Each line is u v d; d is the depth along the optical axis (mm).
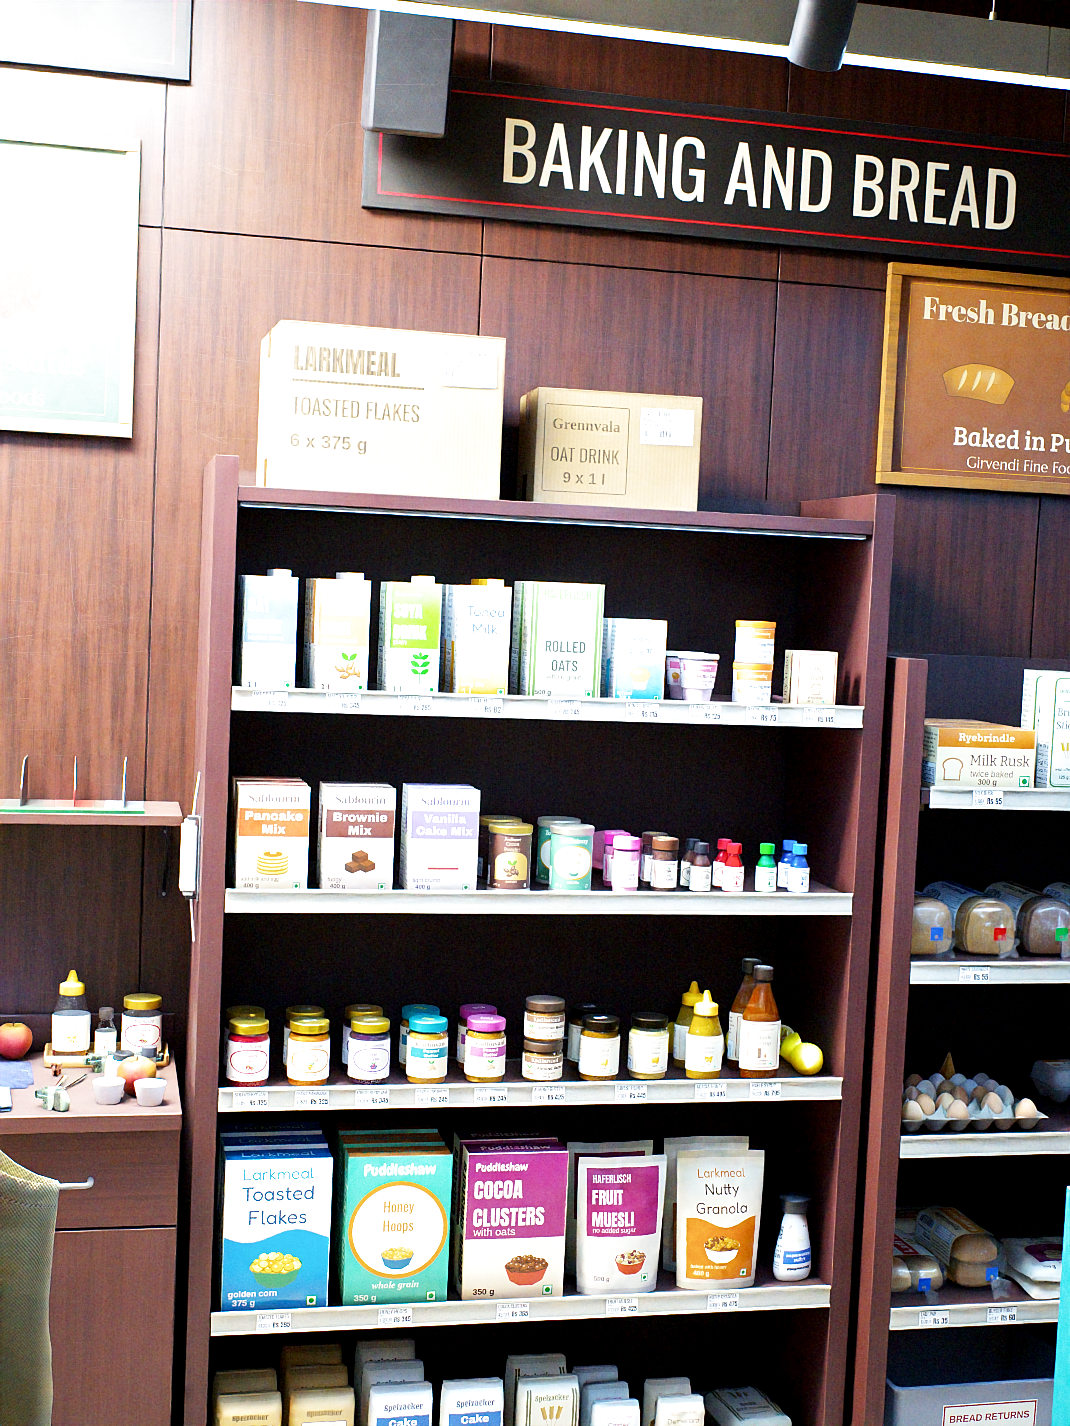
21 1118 3123
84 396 3481
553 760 3736
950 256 3839
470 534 3663
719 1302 3489
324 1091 3288
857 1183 3583
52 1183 1784
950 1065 3877
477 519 3579
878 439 3850
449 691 3383
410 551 3639
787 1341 3753
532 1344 3819
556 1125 3795
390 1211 3346
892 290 3814
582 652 3352
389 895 3291
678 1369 3896
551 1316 3419
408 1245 3358
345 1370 3480
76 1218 3182
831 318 3812
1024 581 3953
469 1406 3416
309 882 3379
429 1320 3366
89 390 3482
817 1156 3626
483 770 3705
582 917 3774
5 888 3526
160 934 3599
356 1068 3322
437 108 3416
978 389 3885
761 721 3420
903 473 3850
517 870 3358
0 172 3417
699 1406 3522
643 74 3685
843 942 3530
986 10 3837
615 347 3714
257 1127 3479
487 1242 3397
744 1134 3890
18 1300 1789
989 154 3840
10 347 3444
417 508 3252
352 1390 3390
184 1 3458
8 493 3473
